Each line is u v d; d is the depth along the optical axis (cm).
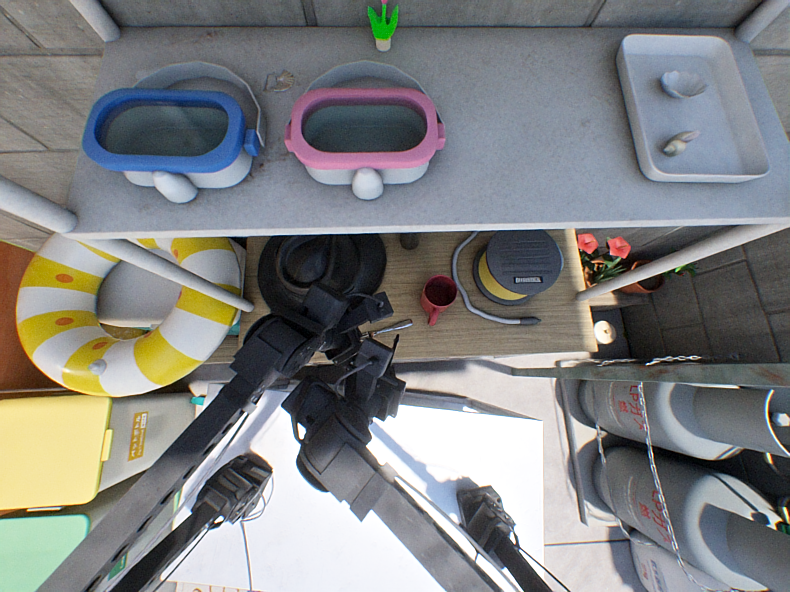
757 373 51.3
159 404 120.0
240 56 40.1
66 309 69.0
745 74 41.9
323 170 34.1
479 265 81.3
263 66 39.8
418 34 41.9
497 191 36.3
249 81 39.2
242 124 32.7
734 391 86.2
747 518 84.7
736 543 84.3
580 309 80.9
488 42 41.9
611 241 97.5
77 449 92.6
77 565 27.6
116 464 99.2
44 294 67.5
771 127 39.8
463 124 38.5
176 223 34.2
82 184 35.0
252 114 38.0
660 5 41.3
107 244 37.8
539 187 36.6
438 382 150.8
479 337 78.3
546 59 41.5
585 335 79.3
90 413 95.1
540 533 74.8
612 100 40.1
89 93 50.5
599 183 37.0
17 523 87.5
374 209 35.3
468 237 83.8
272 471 76.1
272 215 34.7
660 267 56.7
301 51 40.6
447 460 78.2
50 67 46.1
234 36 40.9
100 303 79.7
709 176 35.2
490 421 80.8
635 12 42.0
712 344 117.5
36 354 64.2
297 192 35.5
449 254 83.6
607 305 141.8
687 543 93.1
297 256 68.7
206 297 68.3
